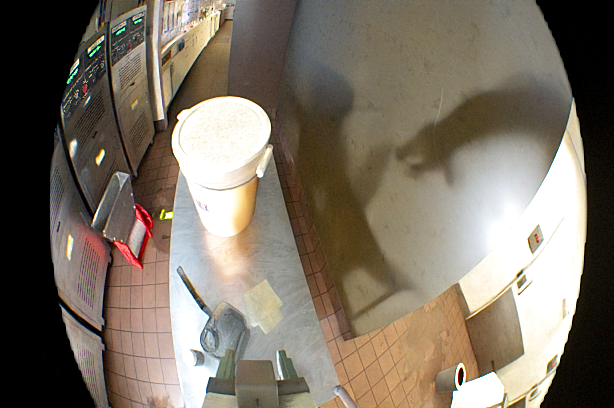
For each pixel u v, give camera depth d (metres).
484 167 0.358
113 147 0.626
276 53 1.821
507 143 0.264
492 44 0.214
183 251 0.416
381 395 1.016
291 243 0.573
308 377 0.373
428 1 0.374
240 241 0.512
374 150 0.822
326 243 1.354
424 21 0.429
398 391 1.051
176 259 0.394
